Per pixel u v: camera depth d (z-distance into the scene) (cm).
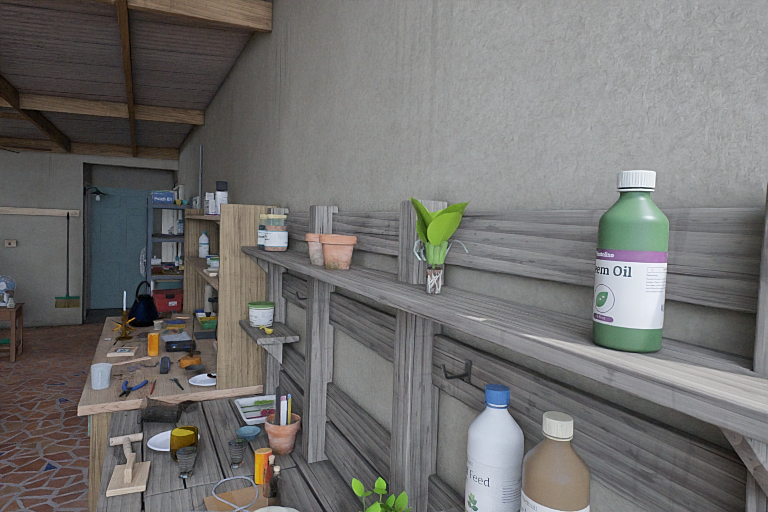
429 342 97.0
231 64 324.2
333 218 149.1
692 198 54.7
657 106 58.5
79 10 243.7
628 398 61.5
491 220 81.8
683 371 41.4
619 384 42.5
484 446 63.4
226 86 351.4
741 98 50.7
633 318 46.4
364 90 134.7
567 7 71.0
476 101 89.6
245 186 286.5
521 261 75.3
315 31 173.0
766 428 33.0
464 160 92.6
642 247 46.0
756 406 33.8
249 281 210.0
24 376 495.5
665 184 57.5
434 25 102.8
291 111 200.0
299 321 187.2
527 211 74.3
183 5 213.4
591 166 66.7
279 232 173.2
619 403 62.6
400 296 78.1
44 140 693.7
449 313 65.6
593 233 63.5
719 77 52.6
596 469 63.0
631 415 58.8
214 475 143.2
